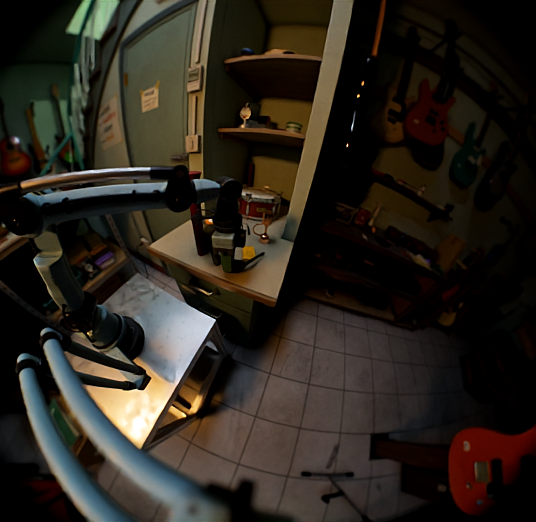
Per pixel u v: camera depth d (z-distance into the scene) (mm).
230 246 292
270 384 743
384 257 1148
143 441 132
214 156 538
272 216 478
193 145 427
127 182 680
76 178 67
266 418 572
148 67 210
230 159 665
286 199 967
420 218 895
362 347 981
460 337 961
